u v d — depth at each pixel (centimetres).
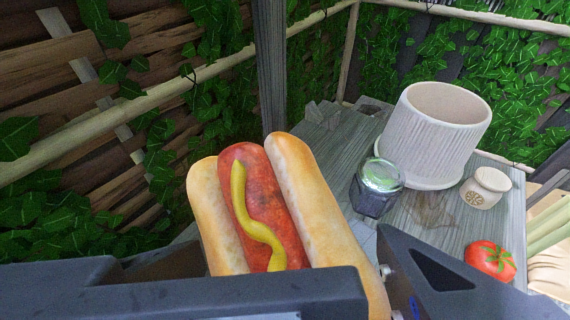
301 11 76.9
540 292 73.5
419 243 8.6
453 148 37.6
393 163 39.5
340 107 64.5
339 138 55.7
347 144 54.3
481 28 92.3
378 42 113.8
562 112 93.5
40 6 31.6
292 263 8.7
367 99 126.5
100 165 46.1
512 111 100.4
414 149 40.1
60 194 40.9
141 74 45.6
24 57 32.2
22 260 41.9
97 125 40.6
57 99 36.8
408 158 41.6
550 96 92.7
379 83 125.1
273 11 42.5
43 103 35.8
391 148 44.0
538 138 101.6
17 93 34.1
